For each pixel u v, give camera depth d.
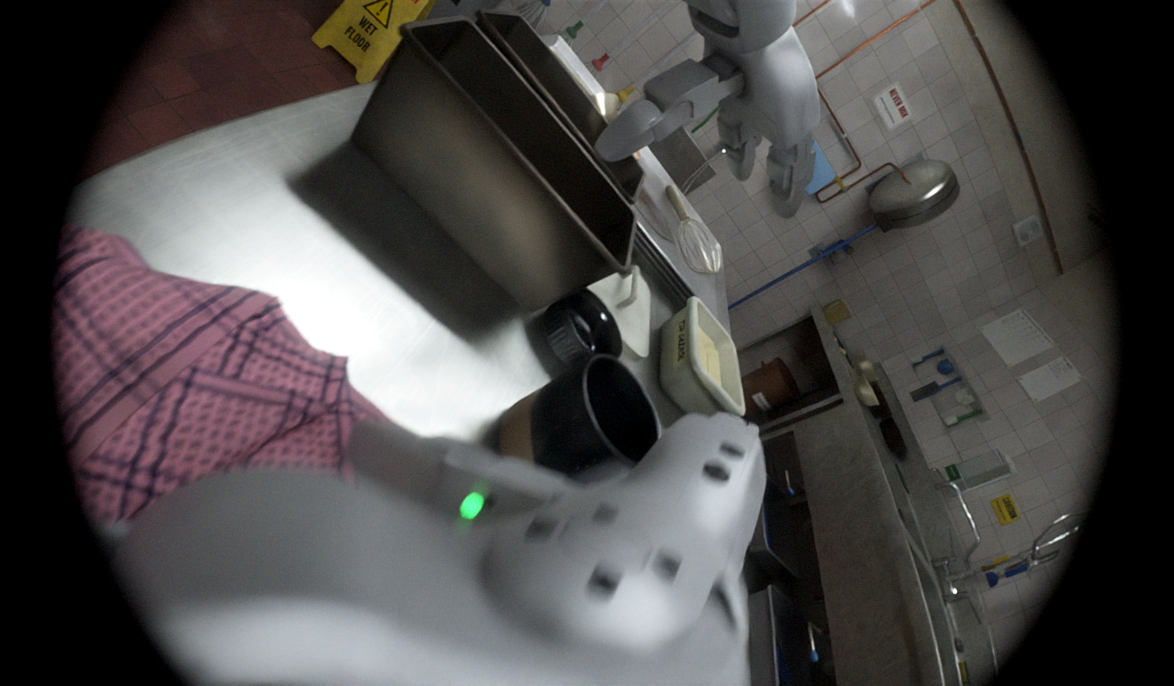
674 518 0.098
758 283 2.940
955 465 2.127
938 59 2.042
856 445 2.029
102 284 0.170
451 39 0.410
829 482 1.992
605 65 2.391
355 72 1.897
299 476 0.067
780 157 0.325
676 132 2.508
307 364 0.256
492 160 0.362
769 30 0.228
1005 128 2.131
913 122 2.237
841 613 1.555
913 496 2.270
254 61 1.475
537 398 0.338
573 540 0.074
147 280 0.191
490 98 0.445
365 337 0.307
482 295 0.421
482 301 0.417
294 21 1.731
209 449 0.183
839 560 1.707
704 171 2.599
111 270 0.177
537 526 0.076
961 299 2.717
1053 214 2.296
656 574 0.072
